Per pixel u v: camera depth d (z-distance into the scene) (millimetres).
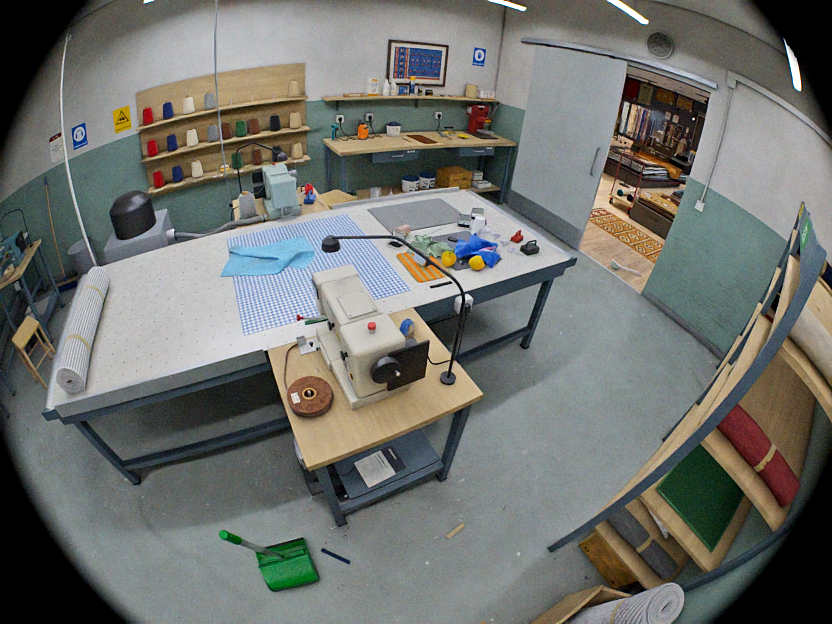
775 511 427
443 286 1740
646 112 11944
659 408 2112
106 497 1199
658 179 6730
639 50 2404
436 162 4588
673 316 2964
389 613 1116
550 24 3149
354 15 2939
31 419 1292
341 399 1167
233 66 2686
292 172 2144
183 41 2238
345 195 3335
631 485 1270
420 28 3349
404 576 1277
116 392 995
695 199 2483
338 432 1062
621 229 4586
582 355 2529
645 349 2612
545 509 1574
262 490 1542
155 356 1192
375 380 1033
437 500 1616
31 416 1311
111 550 939
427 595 1204
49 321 2133
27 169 1714
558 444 1908
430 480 1707
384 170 4282
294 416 1089
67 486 1095
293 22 2702
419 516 1538
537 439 1937
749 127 1748
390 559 1343
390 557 1352
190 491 1434
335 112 3537
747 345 1008
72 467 1226
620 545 1041
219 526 1324
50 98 1525
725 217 2251
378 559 1338
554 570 1289
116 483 1302
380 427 1094
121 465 1240
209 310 1452
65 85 1602
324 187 4011
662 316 3002
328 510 1515
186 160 2961
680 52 2038
